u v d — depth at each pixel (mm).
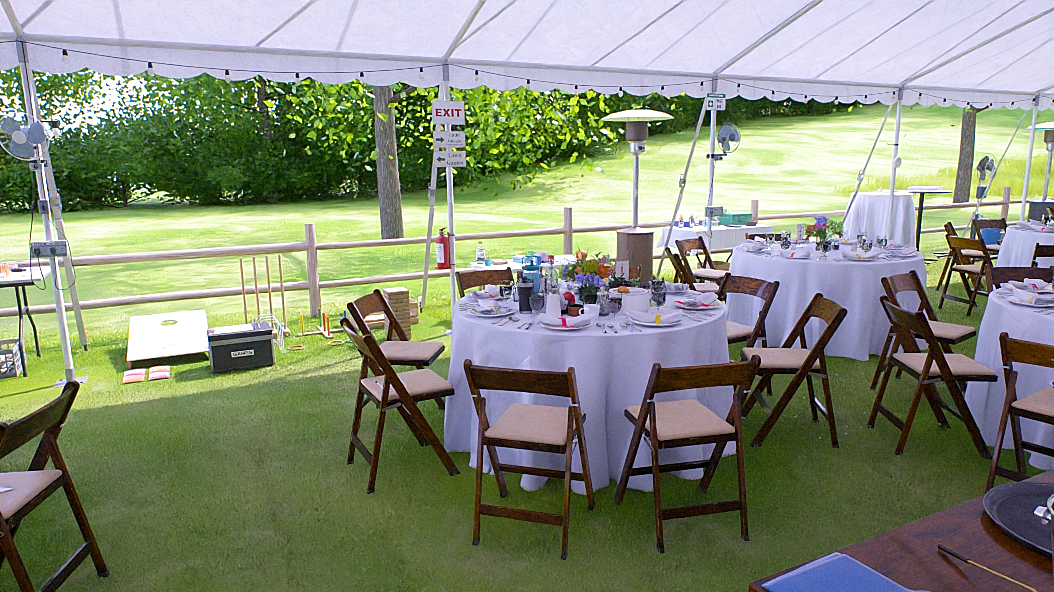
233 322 6950
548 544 2846
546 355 3262
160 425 4224
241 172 26389
